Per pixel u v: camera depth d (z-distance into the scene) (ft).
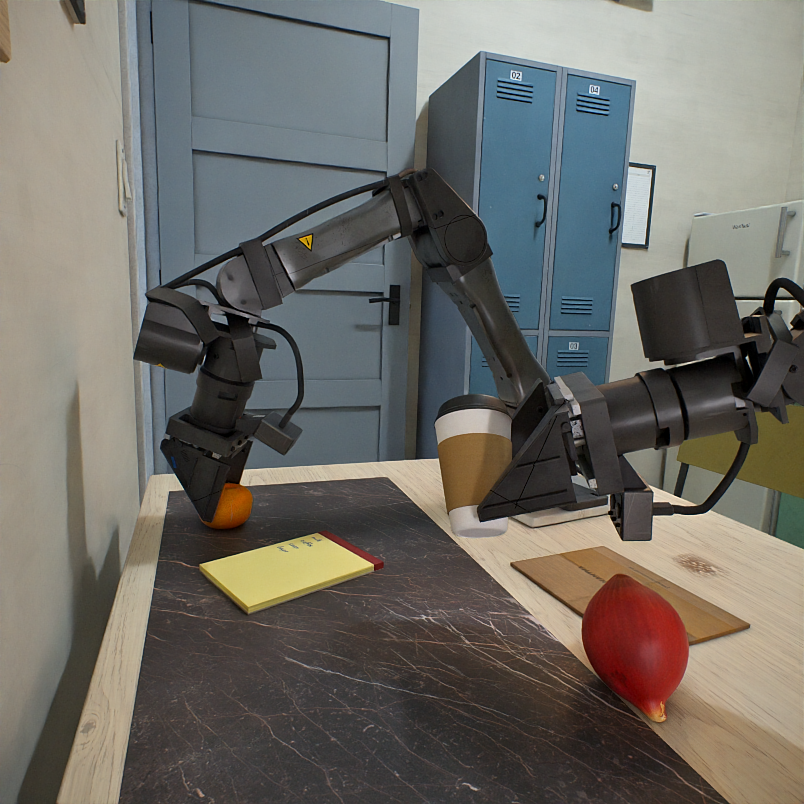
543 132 6.406
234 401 2.113
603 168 6.722
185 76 6.096
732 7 8.697
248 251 2.010
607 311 7.065
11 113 1.385
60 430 1.783
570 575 1.930
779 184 9.548
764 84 9.119
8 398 1.313
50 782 1.577
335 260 2.142
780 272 7.480
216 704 1.274
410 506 2.571
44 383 1.615
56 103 1.834
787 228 7.377
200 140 6.244
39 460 1.548
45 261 1.657
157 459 6.774
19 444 1.384
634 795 1.071
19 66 1.457
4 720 1.238
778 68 9.155
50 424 1.668
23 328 1.437
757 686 1.403
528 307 6.706
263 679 1.363
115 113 3.172
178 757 1.123
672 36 8.451
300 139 6.587
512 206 6.433
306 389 7.086
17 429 1.371
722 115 8.961
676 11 8.404
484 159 6.238
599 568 1.990
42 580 1.548
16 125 1.421
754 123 9.181
